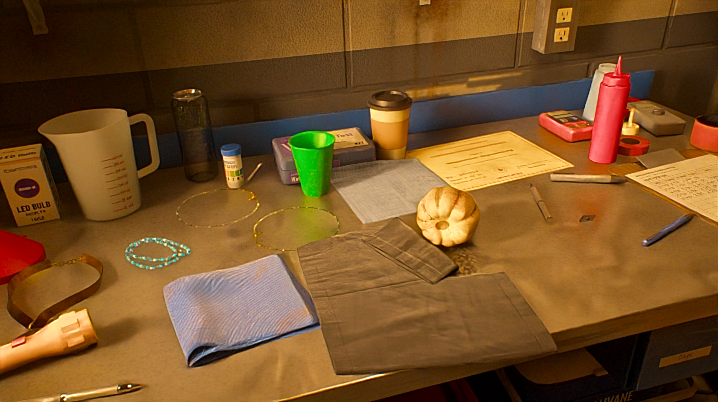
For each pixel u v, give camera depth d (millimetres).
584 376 1212
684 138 1227
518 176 1088
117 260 873
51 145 1102
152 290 802
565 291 772
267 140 1206
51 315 740
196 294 762
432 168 1132
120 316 754
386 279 800
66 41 1031
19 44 1013
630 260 833
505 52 1299
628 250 856
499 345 678
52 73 1048
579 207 976
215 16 1084
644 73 1418
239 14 1095
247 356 680
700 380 1805
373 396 657
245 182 1102
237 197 1047
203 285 779
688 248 856
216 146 1179
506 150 1200
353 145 1105
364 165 1109
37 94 1056
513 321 714
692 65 1473
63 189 1097
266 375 652
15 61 1023
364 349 677
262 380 645
